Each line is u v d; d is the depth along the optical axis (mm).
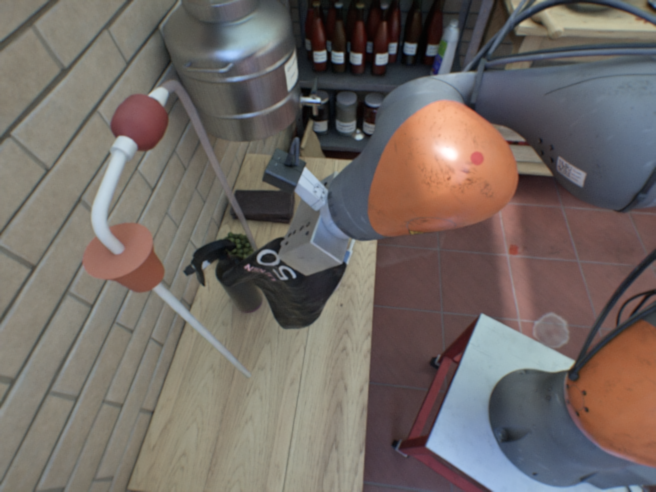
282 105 727
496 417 769
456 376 843
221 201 1045
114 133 311
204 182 923
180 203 811
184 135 803
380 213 355
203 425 752
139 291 343
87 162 532
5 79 404
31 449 481
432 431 781
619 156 269
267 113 715
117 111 308
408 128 313
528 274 1592
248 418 757
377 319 1493
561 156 314
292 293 660
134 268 302
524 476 732
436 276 1597
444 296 1543
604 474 667
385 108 364
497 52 1726
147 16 640
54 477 521
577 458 603
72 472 561
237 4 587
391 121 334
